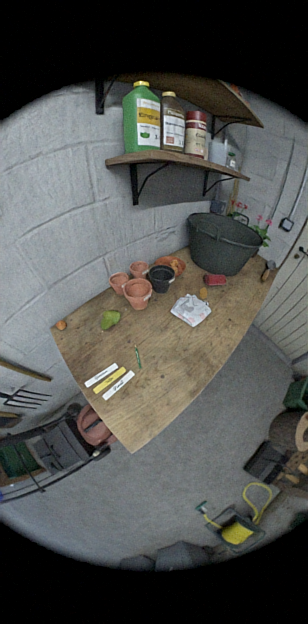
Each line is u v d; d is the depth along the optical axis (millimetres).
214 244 513
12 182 123
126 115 89
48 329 510
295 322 994
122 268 601
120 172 289
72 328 504
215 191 599
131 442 312
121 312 540
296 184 329
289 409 908
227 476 675
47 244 315
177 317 527
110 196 339
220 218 658
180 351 458
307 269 678
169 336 487
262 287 627
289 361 1207
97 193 307
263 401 1024
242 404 1038
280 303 1055
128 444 308
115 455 839
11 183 123
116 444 894
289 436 587
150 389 396
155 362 440
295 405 834
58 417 974
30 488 435
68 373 814
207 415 1018
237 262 557
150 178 360
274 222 655
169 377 414
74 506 450
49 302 444
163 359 444
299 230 535
